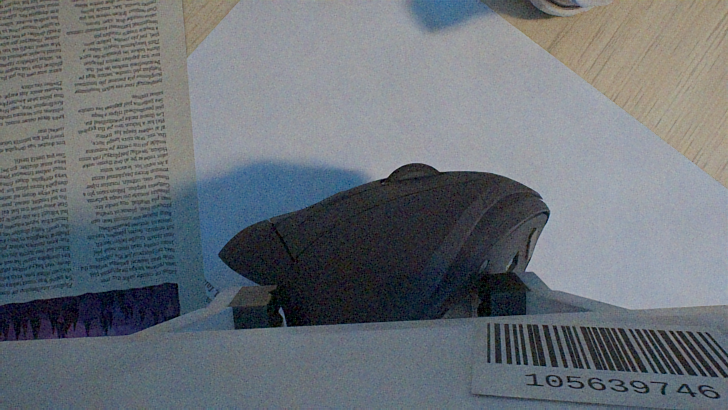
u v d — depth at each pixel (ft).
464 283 0.394
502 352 0.232
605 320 0.260
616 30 0.787
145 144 0.767
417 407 0.196
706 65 0.778
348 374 0.223
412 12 0.792
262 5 0.797
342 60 0.783
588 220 0.747
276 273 0.469
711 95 0.772
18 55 0.789
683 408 0.185
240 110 0.775
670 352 0.224
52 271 0.744
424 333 0.257
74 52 0.789
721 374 0.205
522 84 0.775
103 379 0.230
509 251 0.454
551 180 0.755
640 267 0.737
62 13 0.798
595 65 0.780
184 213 0.753
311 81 0.779
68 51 0.789
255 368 0.232
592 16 0.790
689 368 0.211
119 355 0.252
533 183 0.755
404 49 0.785
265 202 0.756
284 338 0.260
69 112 0.776
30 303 0.738
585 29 0.788
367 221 0.445
